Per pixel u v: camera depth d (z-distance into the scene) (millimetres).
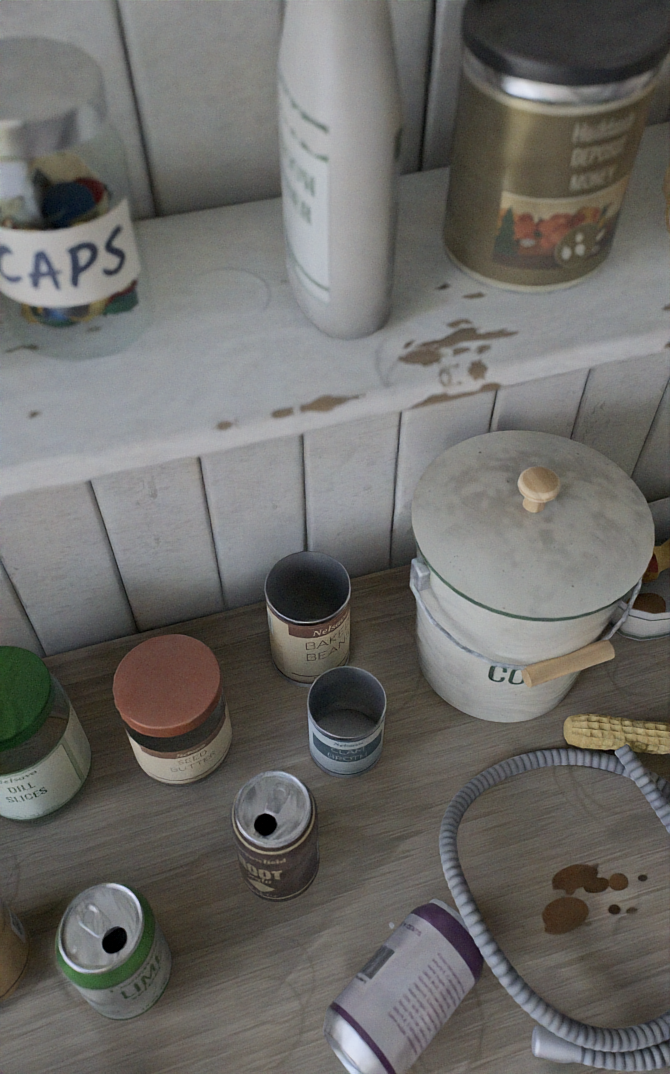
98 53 510
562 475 754
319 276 488
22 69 430
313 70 418
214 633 917
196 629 920
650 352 534
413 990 665
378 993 664
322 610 907
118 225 460
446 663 813
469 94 481
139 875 776
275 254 563
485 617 716
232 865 780
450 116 599
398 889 768
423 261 559
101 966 623
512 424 851
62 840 794
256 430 485
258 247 567
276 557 898
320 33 410
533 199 492
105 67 516
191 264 557
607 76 443
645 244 567
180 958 738
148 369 501
